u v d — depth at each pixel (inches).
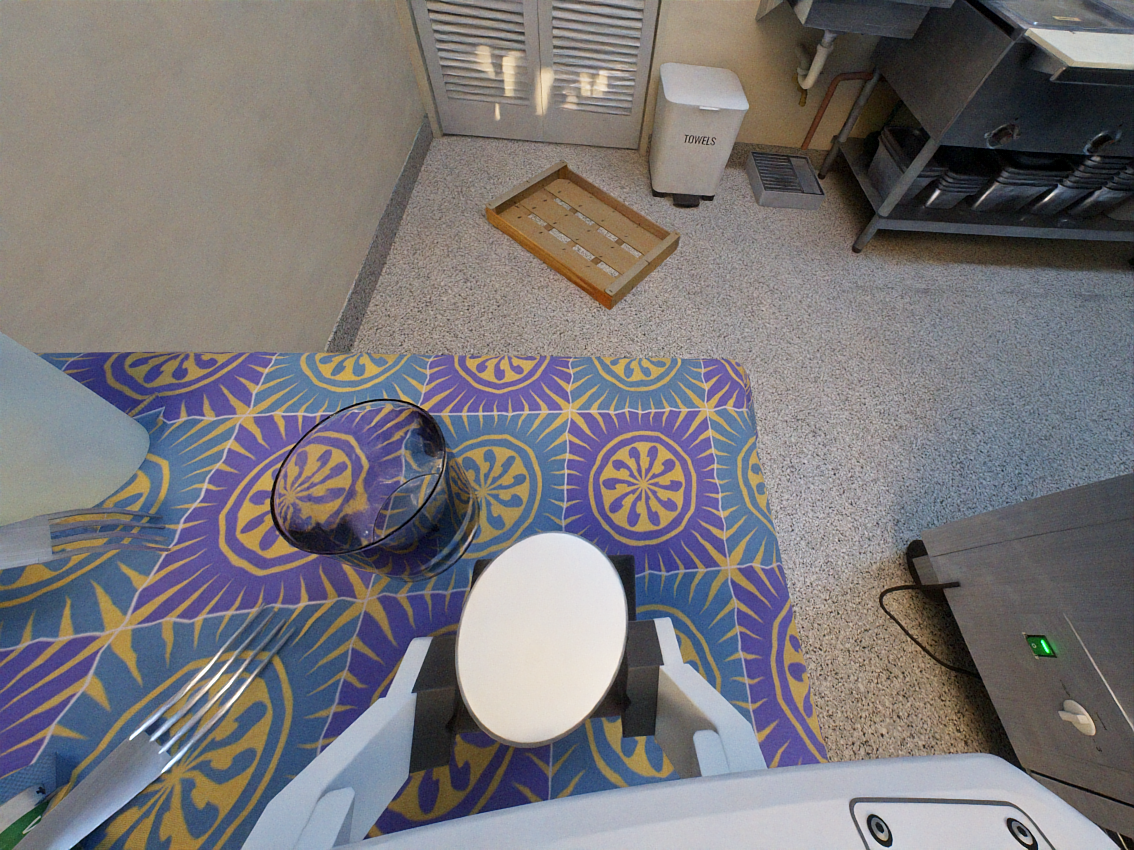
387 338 52.12
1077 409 60.25
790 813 3.13
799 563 43.79
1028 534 30.61
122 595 9.39
